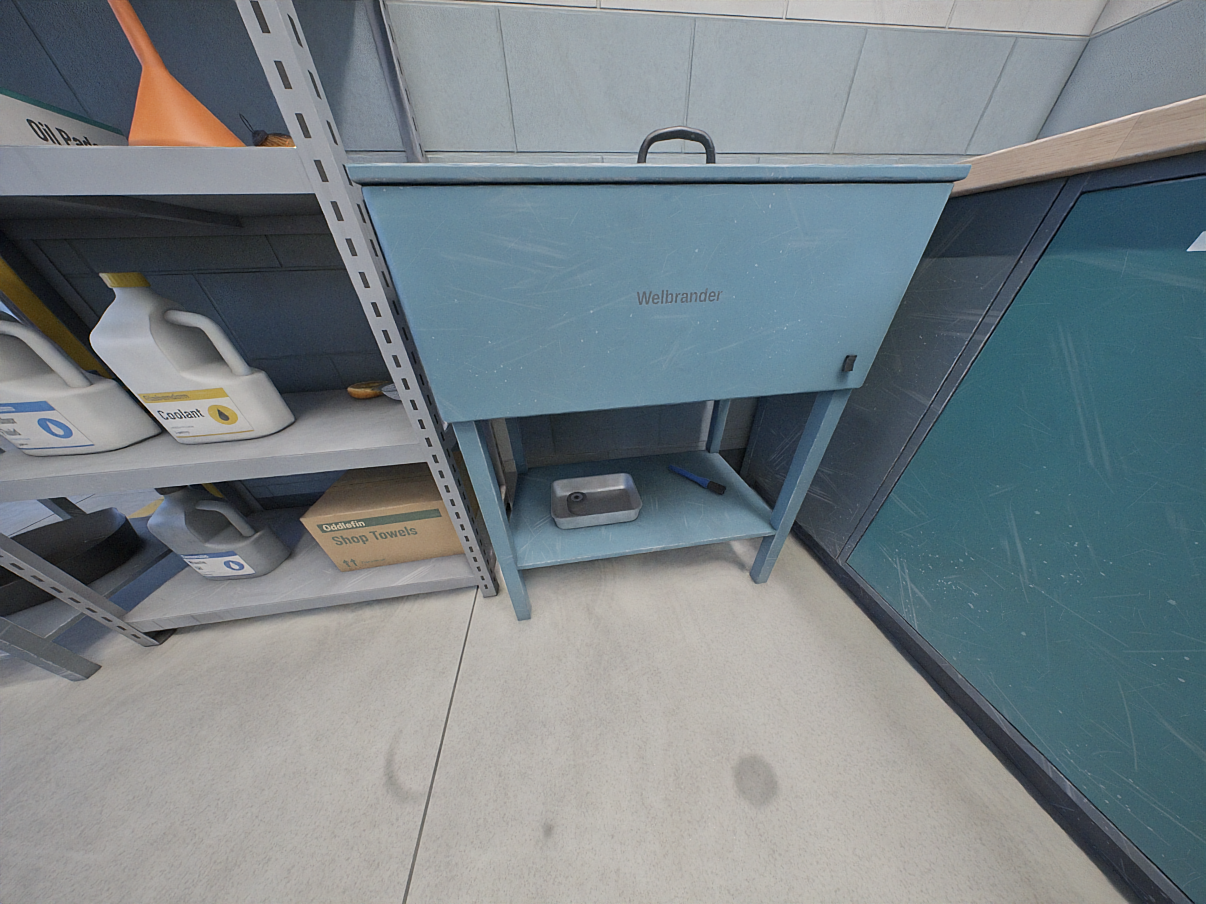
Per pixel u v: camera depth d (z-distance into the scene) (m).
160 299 0.516
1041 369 0.435
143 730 0.624
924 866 0.456
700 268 0.400
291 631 0.792
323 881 0.461
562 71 0.623
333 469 0.584
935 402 0.564
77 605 0.667
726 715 0.616
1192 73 0.604
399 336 0.476
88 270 0.680
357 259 0.419
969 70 0.711
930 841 0.475
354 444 0.585
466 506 0.690
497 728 0.610
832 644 0.725
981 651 0.534
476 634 0.771
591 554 0.705
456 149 0.661
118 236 0.654
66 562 0.733
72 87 0.549
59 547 0.862
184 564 0.994
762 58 0.653
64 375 0.538
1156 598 0.366
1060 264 0.410
